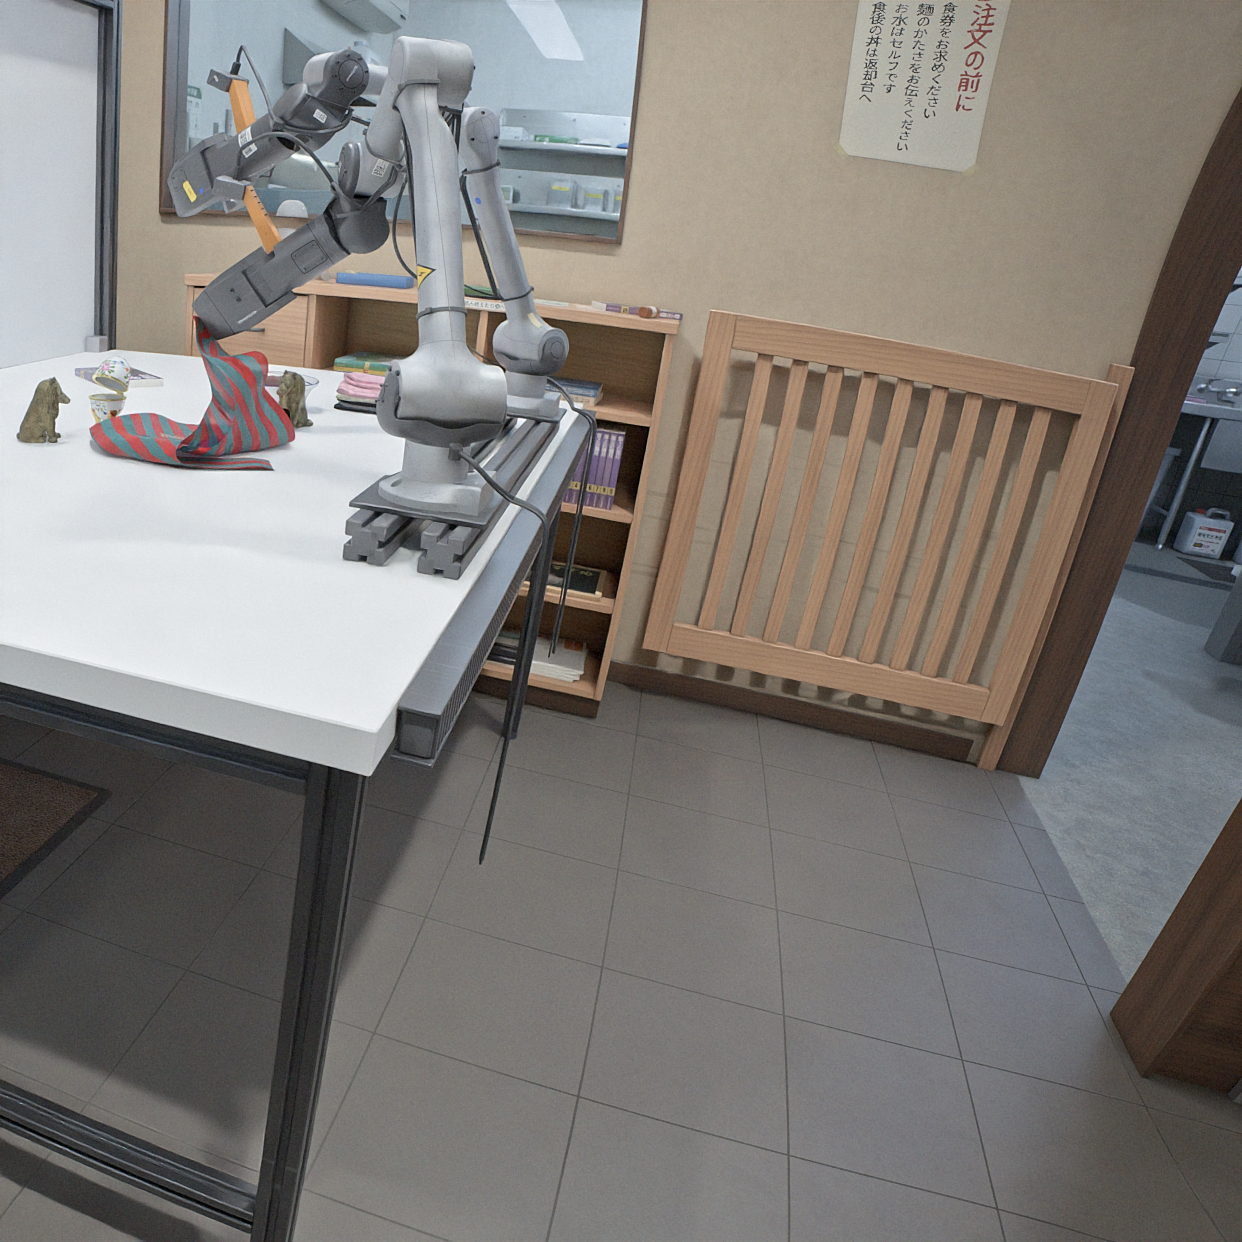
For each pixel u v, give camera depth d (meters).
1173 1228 1.012
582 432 1.642
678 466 2.266
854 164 1.833
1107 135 1.584
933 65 1.679
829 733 2.298
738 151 1.935
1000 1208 1.057
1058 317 1.749
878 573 2.136
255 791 2.000
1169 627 3.218
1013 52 1.604
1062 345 1.765
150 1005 1.445
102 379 1.450
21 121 1.858
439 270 0.913
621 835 1.881
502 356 1.509
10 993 1.455
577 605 2.228
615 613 2.191
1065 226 1.679
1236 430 4.009
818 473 2.060
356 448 1.398
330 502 1.124
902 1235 1.039
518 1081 1.316
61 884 1.703
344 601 0.837
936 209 1.789
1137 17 1.501
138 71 2.455
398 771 2.087
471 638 0.781
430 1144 1.219
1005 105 1.647
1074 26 1.544
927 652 2.092
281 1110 0.818
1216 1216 1.026
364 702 0.665
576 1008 1.447
